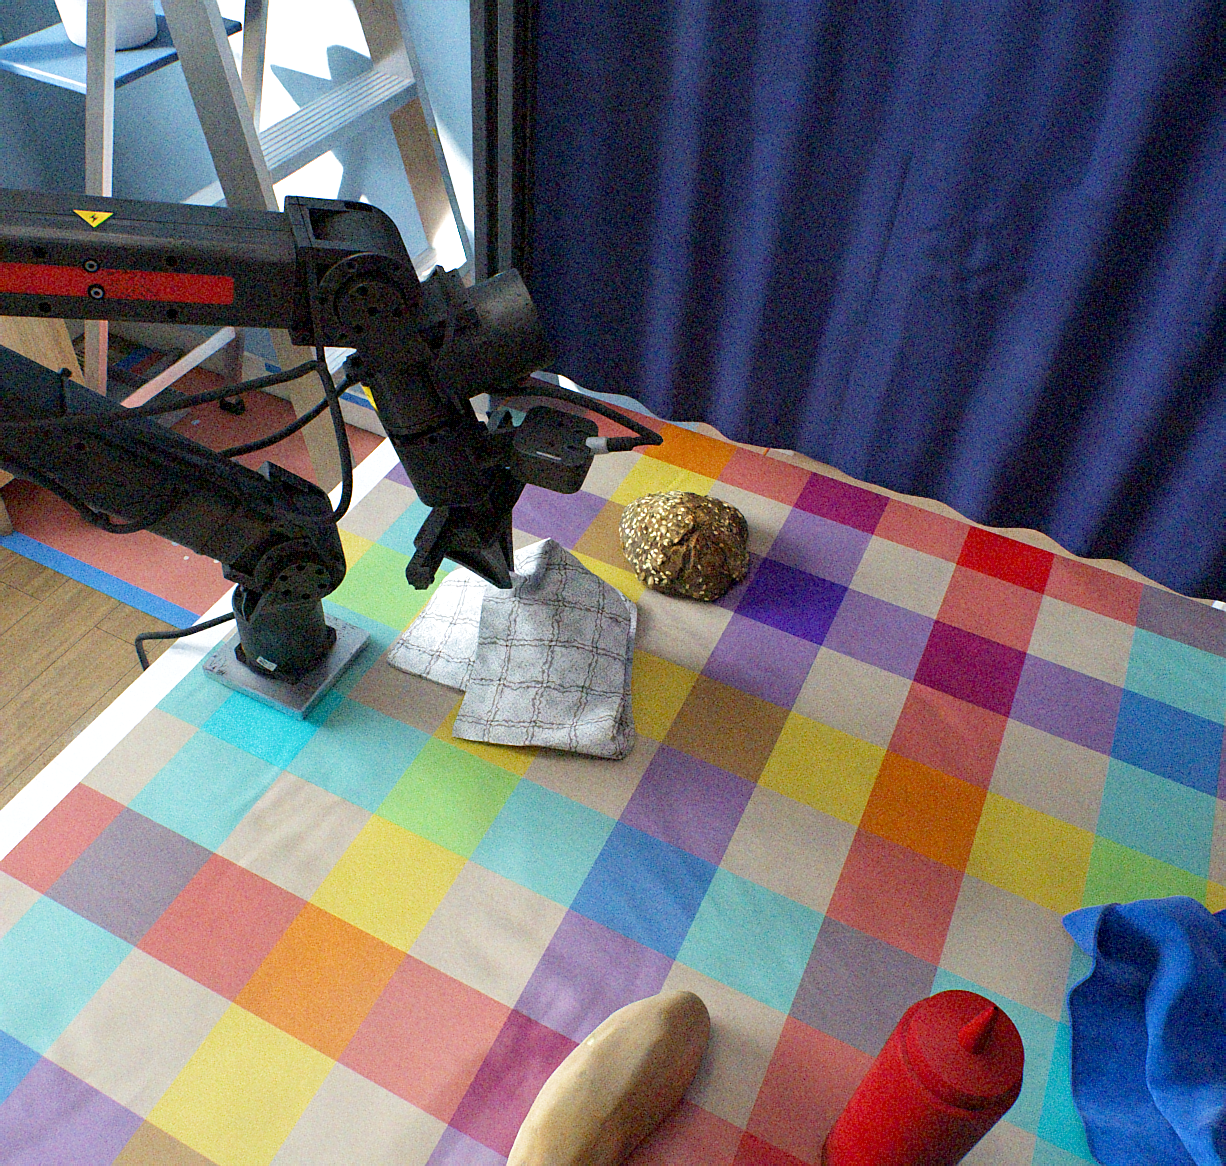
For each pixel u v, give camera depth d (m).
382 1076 0.614
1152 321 0.798
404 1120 0.599
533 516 0.943
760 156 0.850
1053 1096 0.625
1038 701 0.827
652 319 0.990
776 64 0.800
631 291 0.988
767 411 0.997
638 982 0.660
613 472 0.989
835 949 0.680
